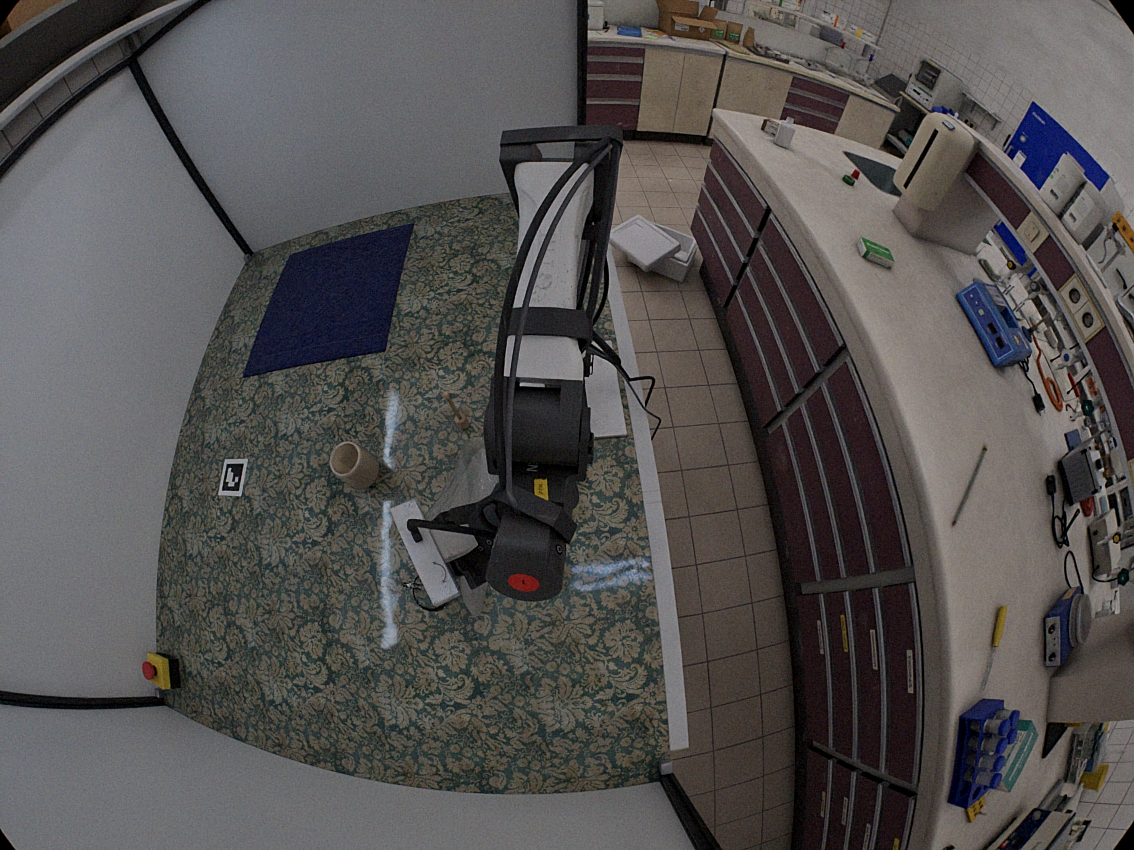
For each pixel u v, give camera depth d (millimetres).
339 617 536
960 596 459
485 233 878
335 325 772
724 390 1662
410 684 498
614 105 2263
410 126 720
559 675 508
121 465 479
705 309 1849
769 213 1092
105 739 169
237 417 691
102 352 423
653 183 2320
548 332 271
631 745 458
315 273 852
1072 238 328
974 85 1519
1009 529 495
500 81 652
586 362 555
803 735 1000
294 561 571
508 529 262
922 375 658
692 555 1384
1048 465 544
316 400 701
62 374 313
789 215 918
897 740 500
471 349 736
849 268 786
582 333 275
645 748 455
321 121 638
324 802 315
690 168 2428
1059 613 330
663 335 1782
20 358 198
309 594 549
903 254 835
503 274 816
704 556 1381
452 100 679
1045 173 980
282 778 343
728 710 1133
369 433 669
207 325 779
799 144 1082
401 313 781
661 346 1757
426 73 601
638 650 521
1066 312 378
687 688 1182
